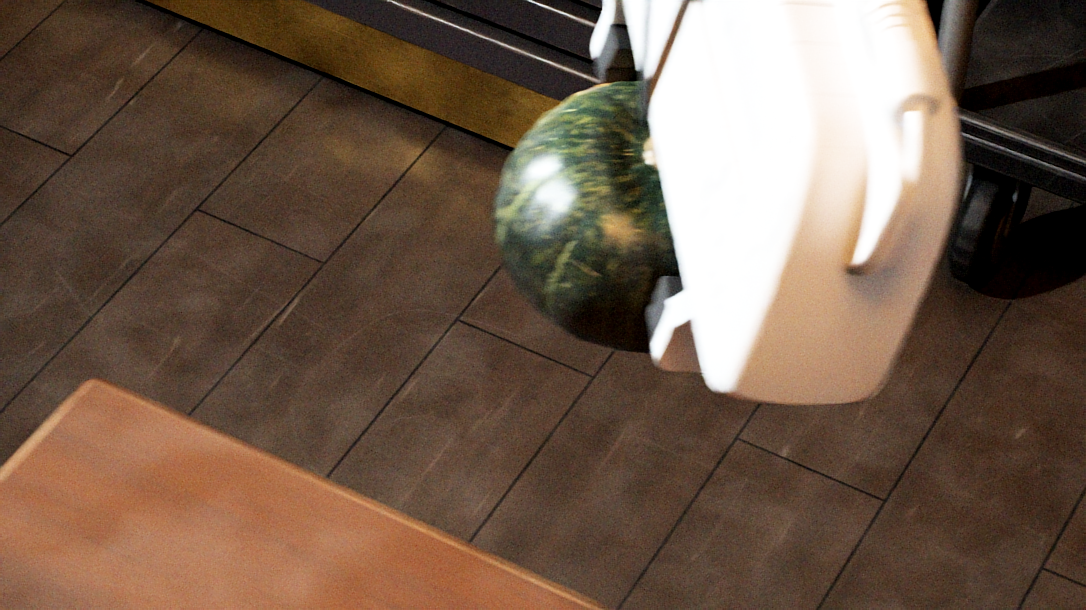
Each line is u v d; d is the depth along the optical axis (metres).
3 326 2.032
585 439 1.968
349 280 2.075
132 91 2.219
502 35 2.070
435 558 0.710
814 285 0.542
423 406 1.986
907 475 1.952
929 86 0.516
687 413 1.988
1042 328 2.057
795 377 0.562
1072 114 1.970
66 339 2.025
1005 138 1.937
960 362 2.031
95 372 2.002
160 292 2.061
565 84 2.056
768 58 0.545
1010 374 2.023
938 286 2.086
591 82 2.040
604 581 1.877
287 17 2.190
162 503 0.721
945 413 1.994
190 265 2.082
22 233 2.101
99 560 0.707
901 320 0.554
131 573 0.705
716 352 0.566
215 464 0.731
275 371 2.007
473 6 2.052
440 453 1.955
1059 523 1.924
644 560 1.891
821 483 1.944
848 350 0.558
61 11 2.286
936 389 2.011
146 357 2.014
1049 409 2.000
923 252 0.542
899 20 0.526
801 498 1.934
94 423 0.740
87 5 2.293
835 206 0.531
